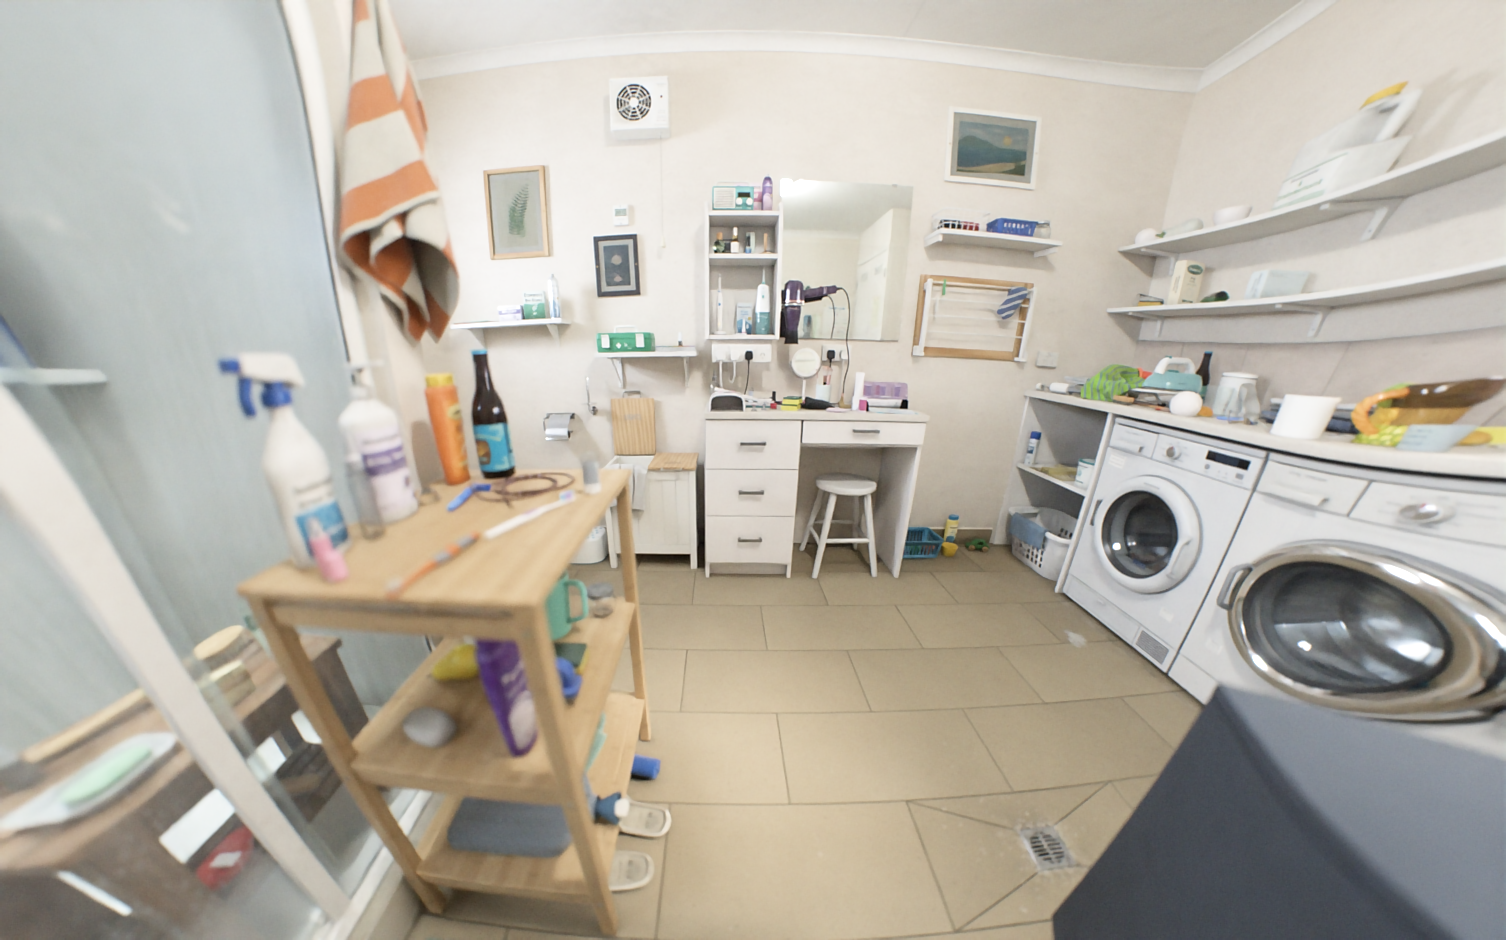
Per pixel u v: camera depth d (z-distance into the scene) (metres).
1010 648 1.534
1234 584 1.071
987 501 2.324
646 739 1.185
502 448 0.833
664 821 0.952
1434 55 1.063
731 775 1.087
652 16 1.415
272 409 0.434
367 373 0.739
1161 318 1.795
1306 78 1.240
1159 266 1.788
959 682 1.382
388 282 0.694
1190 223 1.470
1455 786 0.285
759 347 1.884
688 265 1.919
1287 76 1.278
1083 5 1.230
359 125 0.570
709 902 0.800
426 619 0.459
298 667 0.500
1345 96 1.169
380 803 0.625
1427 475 0.762
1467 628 0.691
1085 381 1.769
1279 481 0.977
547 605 0.828
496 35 1.451
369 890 0.674
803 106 1.651
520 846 0.710
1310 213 1.140
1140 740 1.094
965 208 1.781
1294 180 1.166
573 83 1.626
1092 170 1.675
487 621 0.457
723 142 1.718
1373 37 1.142
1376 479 0.800
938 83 1.586
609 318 2.015
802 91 1.628
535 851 0.713
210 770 0.451
